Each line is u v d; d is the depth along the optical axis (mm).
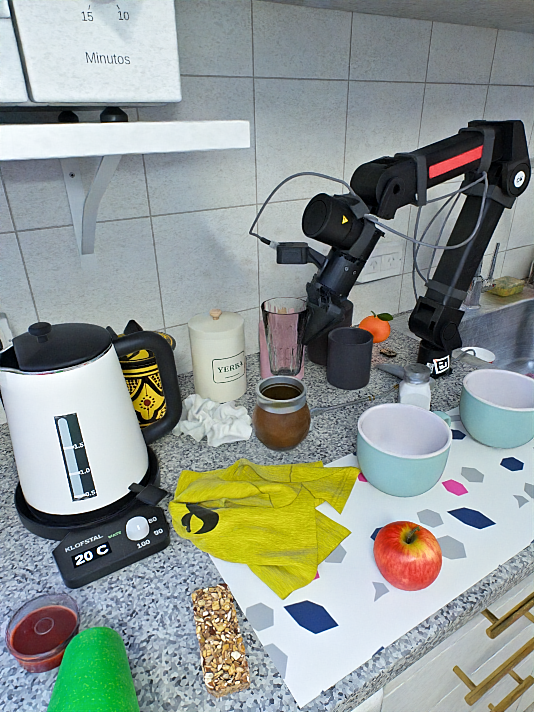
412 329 863
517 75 1077
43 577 510
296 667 422
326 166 905
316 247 967
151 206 762
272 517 559
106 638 399
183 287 846
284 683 412
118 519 560
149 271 802
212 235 837
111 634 407
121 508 579
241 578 504
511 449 692
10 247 680
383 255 1034
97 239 738
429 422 628
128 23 337
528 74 1094
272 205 876
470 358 949
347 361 820
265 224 884
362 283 1075
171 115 724
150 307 828
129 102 366
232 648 425
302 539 542
